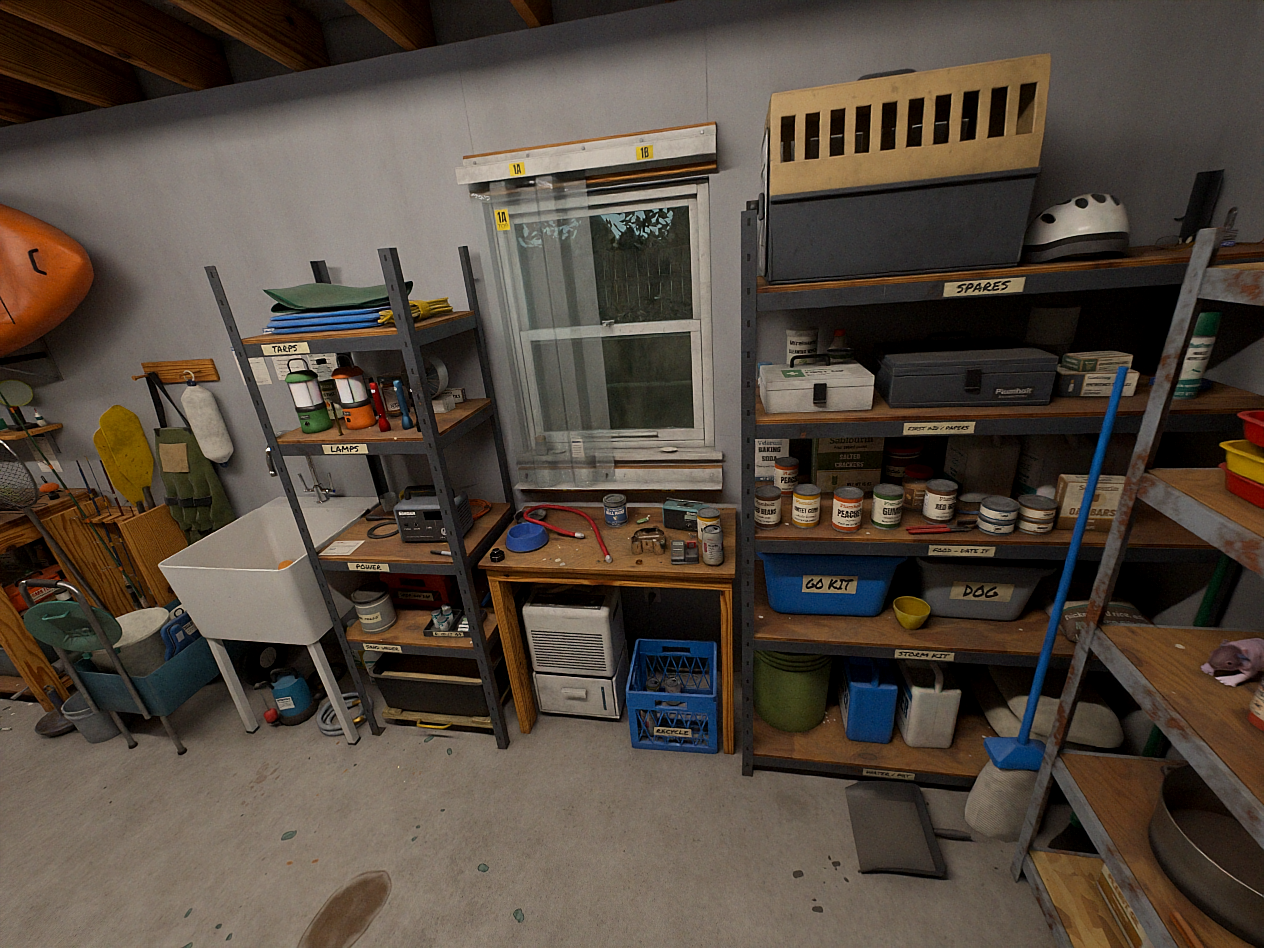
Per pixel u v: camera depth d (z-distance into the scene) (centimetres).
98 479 268.8
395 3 157.2
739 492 206.2
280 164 190.3
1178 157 144.2
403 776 205.7
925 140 114.3
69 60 181.2
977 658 158.0
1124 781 129.3
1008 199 115.4
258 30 159.1
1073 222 118.0
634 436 210.6
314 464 239.6
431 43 175.5
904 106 113.8
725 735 198.9
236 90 183.2
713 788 190.4
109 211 210.0
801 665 182.0
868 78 127.1
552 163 164.3
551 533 202.0
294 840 185.9
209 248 208.1
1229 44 134.1
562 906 159.9
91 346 237.3
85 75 185.6
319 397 178.8
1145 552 137.0
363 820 190.5
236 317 217.8
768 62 152.8
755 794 187.0
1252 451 95.0
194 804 202.2
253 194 196.4
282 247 202.3
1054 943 141.9
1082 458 150.9
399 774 206.7
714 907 156.3
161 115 191.4
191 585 197.3
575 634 203.3
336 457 235.8
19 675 260.1
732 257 174.4
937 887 156.2
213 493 243.5
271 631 200.6
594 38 158.4
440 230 188.7
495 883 167.4
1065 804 174.8
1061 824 169.3
